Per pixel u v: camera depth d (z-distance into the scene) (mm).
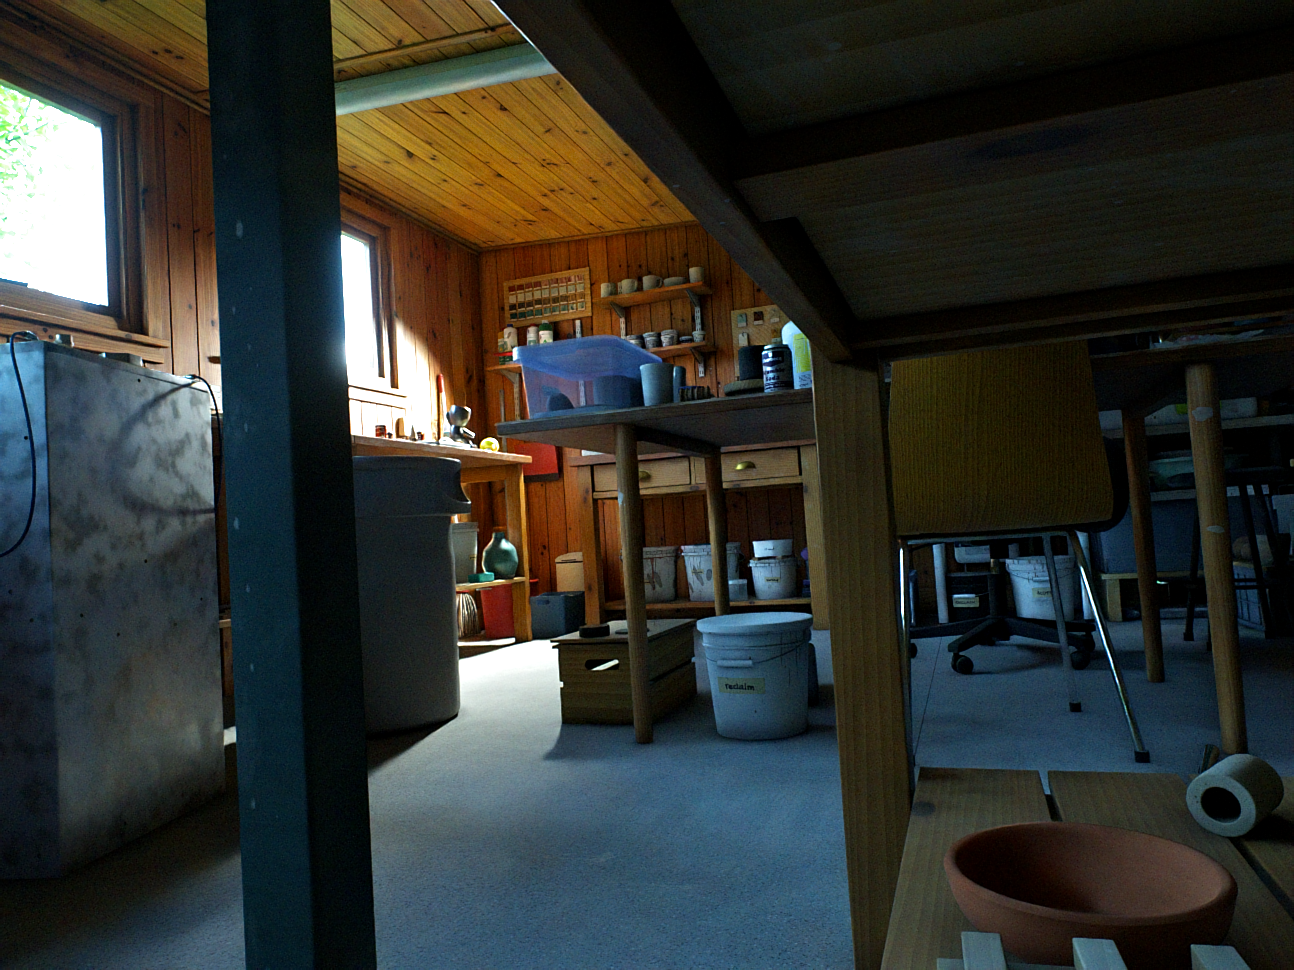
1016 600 3763
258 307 391
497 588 4374
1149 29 378
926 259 698
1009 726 1956
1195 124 426
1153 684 2305
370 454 3392
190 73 3085
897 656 919
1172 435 3571
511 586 4391
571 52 310
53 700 1388
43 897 1300
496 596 4376
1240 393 2214
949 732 1937
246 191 395
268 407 388
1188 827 741
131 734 1553
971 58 393
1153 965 475
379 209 4297
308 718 379
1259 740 1720
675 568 4405
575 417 2054
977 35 374
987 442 1706
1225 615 1635
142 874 1370
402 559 2314
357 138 3628
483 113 3419
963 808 824
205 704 1771
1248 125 431
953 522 1751
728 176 458
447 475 2461
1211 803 737
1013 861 610
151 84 3096
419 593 2342
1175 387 1782
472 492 4907
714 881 1202
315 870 376
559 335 4981
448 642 2430
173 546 1704
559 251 4993
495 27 2811
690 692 2520
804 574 4496
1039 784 881
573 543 4924
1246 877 637
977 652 3010
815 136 447
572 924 1096
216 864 1393
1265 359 1677
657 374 2012
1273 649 2708
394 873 1306
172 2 2663
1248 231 678
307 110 407
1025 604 3710
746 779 1676
